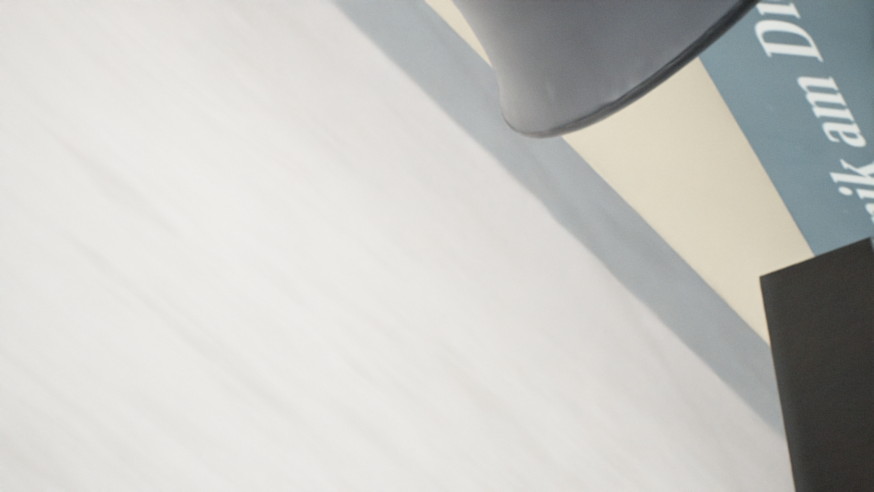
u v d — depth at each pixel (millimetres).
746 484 597
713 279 520
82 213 464
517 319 543
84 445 464
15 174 454
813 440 72
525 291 545
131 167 472
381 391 516
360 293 512
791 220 481
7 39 453
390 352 518
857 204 455
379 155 516
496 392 539
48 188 459
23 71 456
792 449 72
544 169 550
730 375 593
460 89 532
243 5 492
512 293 542
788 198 465
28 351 456
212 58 486
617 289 566
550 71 245
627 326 568
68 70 463
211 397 485
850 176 447
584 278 558
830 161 445
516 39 247
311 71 504
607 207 564
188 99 482
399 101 520
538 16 240
